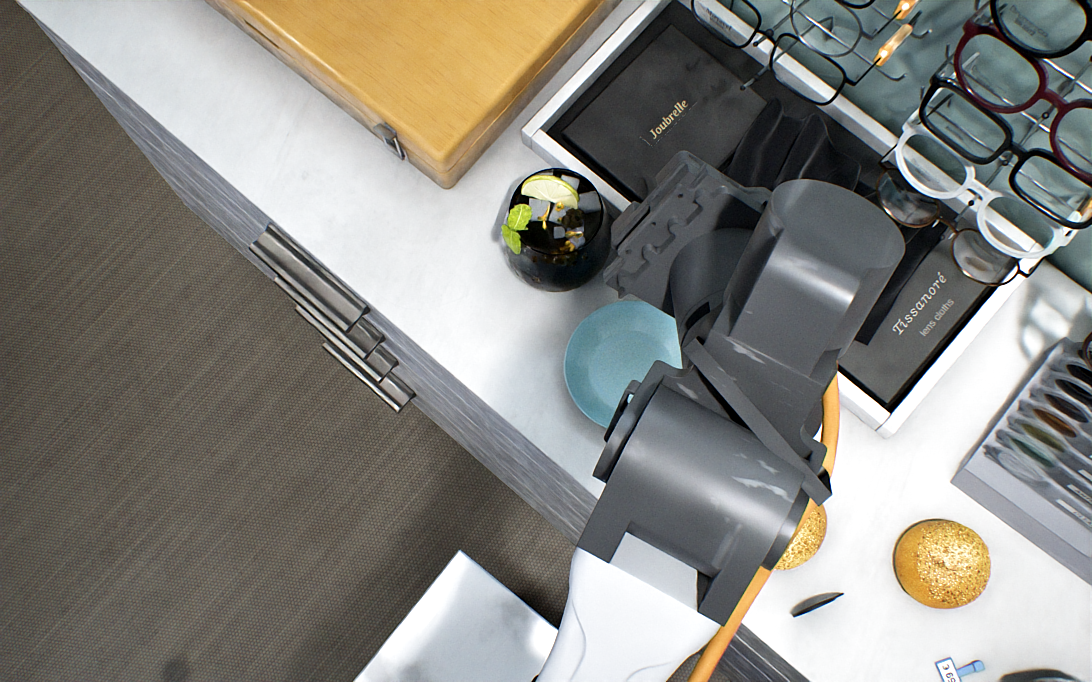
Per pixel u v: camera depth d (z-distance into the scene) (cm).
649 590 47.7
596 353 105.3
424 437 182.5
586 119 109.1
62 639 176.8
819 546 99.0
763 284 46.0
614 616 48.8
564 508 129.3
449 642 101.8
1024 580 99.5
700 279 56.1
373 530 179.2
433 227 109.3
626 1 114.4
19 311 190.1
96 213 193.8
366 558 178.1
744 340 47.7
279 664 174.7
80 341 188.4
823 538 99.2
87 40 115.5
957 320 102.6
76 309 189.8
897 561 98.7
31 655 176.4
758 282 46.0
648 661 49.0
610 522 47.1
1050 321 105.0
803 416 48.3
